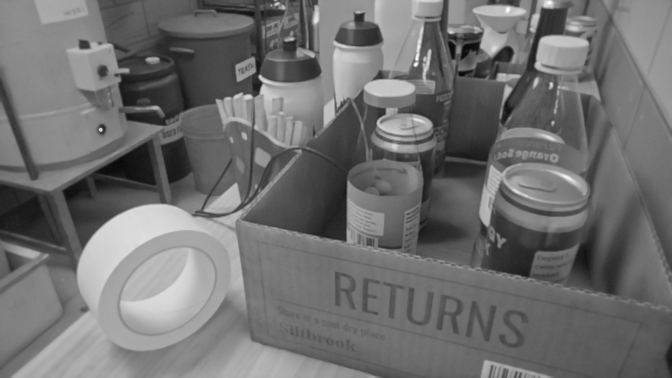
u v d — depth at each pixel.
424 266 0.305
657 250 0.311
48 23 1.498
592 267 0.461
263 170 0.478
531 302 0.292
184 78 2.592
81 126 1.679
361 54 0.669
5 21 1.432
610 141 0.474
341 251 0.320
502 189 0.306
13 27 1.447
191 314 0.404
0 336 1.451
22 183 1.618
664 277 0.291
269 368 0.378
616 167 0.438
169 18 2.778
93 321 0.422
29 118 1.577
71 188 2.349
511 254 0.307
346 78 0.686
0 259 1.463
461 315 0.314
